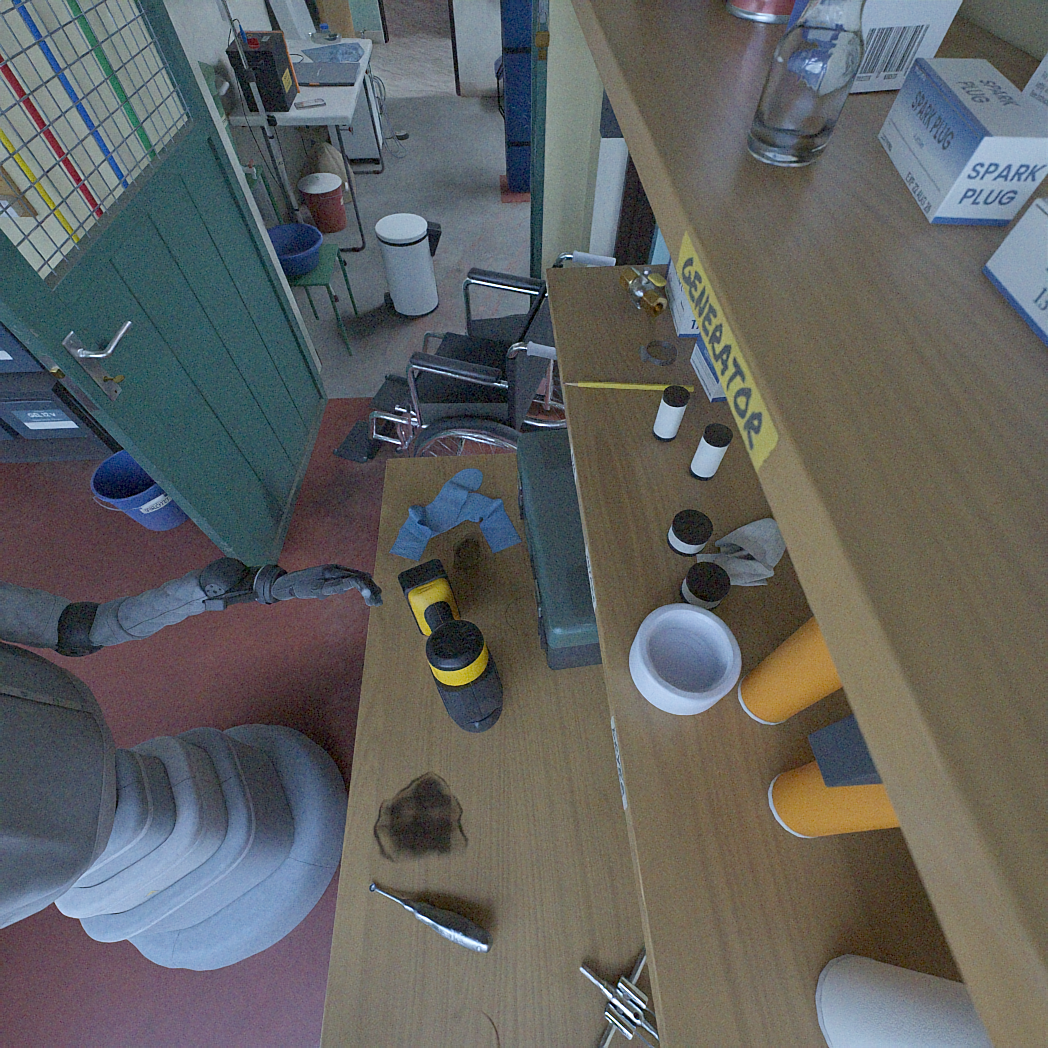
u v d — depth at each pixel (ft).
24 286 3.316
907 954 1.153
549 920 2.288
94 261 3.840
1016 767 0.333
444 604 2.731
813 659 1.096
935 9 0.878
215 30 8.548
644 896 1.206
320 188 10.431
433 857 2.414
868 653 0.395
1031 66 1.035
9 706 2.367
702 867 1.237
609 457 1.948
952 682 0.362
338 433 7.919
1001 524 0.436
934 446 0.484
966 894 0.322
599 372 2.212
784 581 1.660
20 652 2.763
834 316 0.593
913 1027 0.847
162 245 4.617
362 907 2.312
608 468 1.918
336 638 6.101
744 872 1.232
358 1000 2.144
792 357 0.554
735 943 1.160
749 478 1.894
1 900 2.054
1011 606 0.394
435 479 3.655
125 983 4.422
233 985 4.412
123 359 4.175
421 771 2.615
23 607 2.673
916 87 0.767
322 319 9.484
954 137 0.674
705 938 1.165
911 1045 0.839
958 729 0.345
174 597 2.773
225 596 2.730
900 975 0.960
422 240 8.558
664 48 1.104
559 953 2.227
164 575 6.557
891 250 0.670
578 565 2.600
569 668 2.908
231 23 7.068
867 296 0.615
